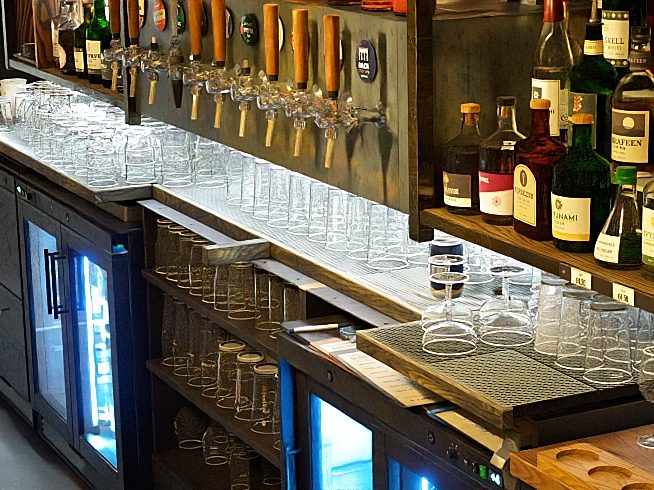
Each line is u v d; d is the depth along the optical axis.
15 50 5.401
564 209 2.663
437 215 2.977
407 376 2.895
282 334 3.453
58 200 4.834
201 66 3.683
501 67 3.082
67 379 4.928
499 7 3.203
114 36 4.155
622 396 2.718
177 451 4.535
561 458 2.551
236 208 4.110
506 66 3.087
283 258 3.717
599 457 2.530
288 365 3.484
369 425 3.206
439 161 3.064
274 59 3.313
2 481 5.066
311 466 3.489
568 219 2.663
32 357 5.263
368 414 3.204
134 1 4.011
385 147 3.147
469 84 3.059
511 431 2.640
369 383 3.059
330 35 3.058
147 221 4.389
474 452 2.776
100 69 4.730
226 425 3.981
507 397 2.673
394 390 3.019
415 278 3.411
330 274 3.505
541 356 2.882
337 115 3.092
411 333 3.029
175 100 3.827
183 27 3.999
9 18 5.372
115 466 4.628
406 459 3.007
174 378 4.306
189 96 4.032
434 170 3.063
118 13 4.142
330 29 3.055
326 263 3.550
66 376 4.934
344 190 3.328
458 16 3.054
